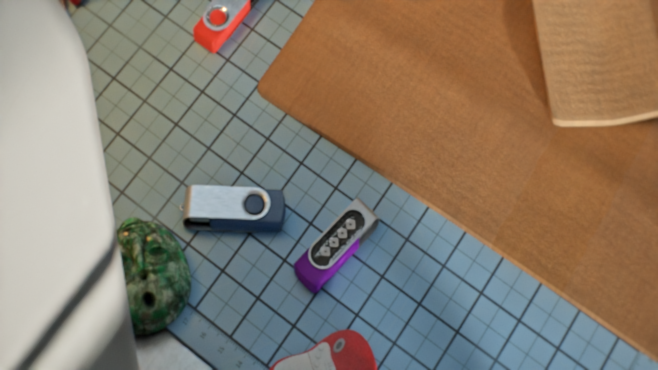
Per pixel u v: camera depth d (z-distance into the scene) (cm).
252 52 86.6
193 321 77.0
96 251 59.6
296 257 79.1
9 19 51.2
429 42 86.3
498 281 78.3
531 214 80.0
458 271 78.6
